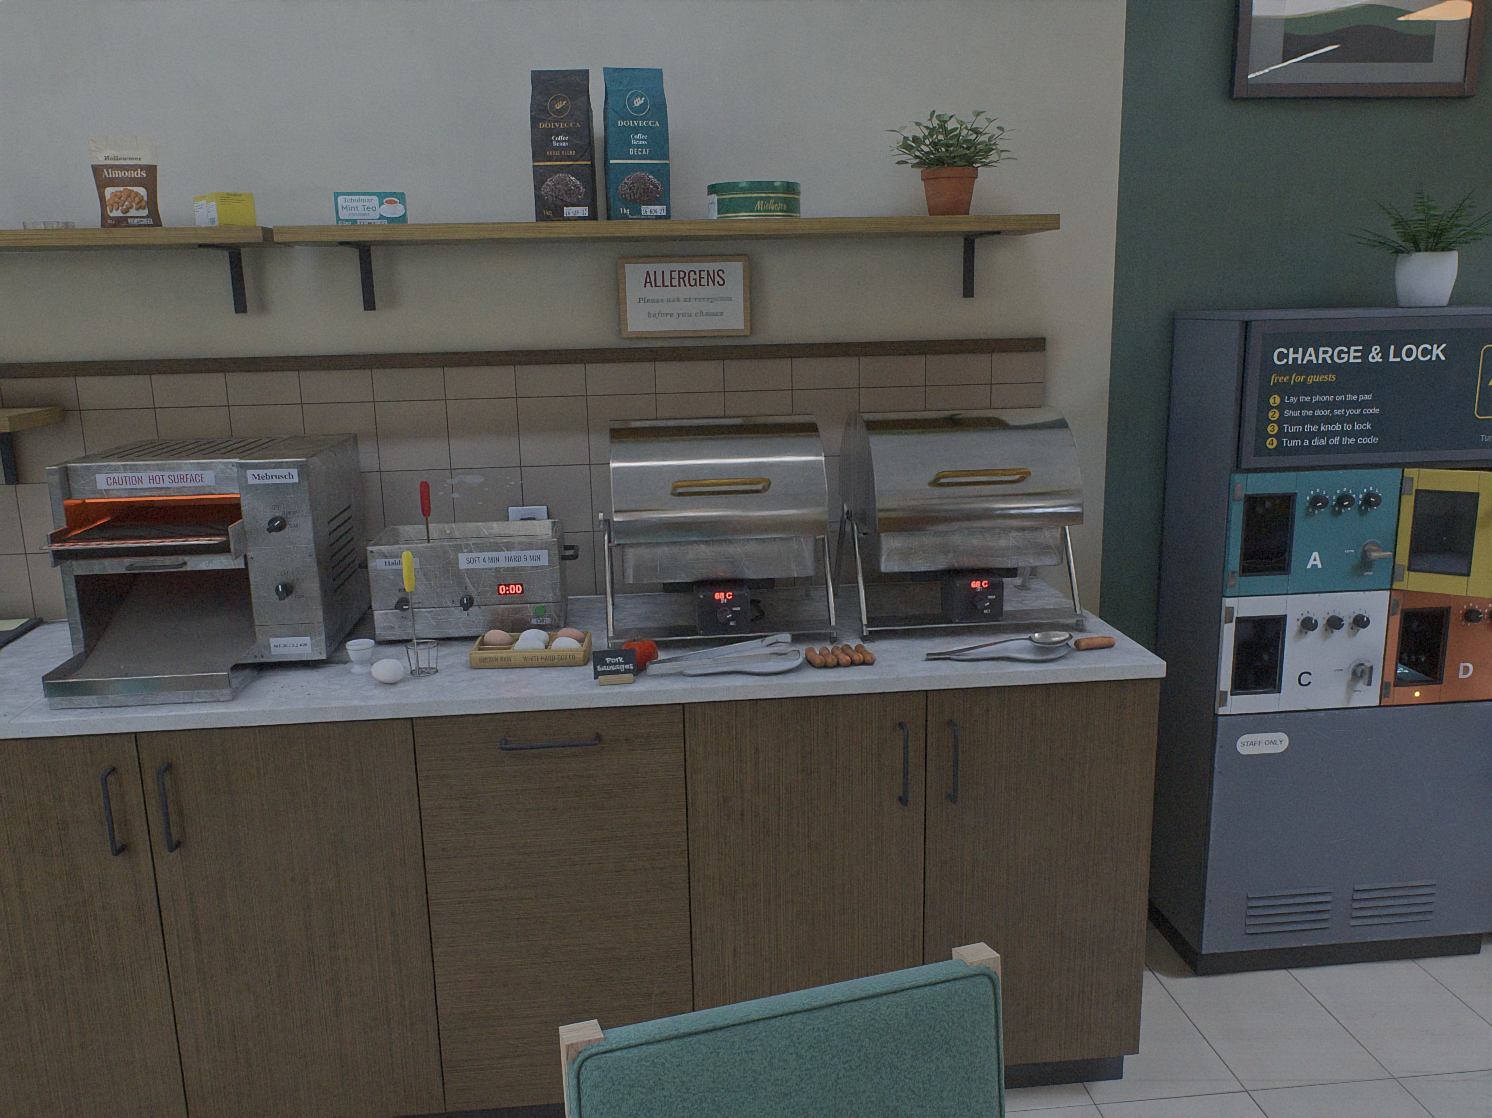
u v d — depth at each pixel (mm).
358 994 2130
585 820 2104
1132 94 2597
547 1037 2186
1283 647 2559
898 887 2193
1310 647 2567
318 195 2474
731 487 2219
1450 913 2746
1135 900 2249
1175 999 2681
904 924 2211
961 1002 1144
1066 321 2688
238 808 2036
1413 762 2652
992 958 1162
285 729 2015
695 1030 1070
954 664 2151
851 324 2641
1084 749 2172
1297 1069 2431
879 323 2647
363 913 2099
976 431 2312
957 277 2643
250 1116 2160
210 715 1985
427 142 2473
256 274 2494
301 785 2038
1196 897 2711
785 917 2183
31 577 2565
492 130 2481
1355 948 2798
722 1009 1092
